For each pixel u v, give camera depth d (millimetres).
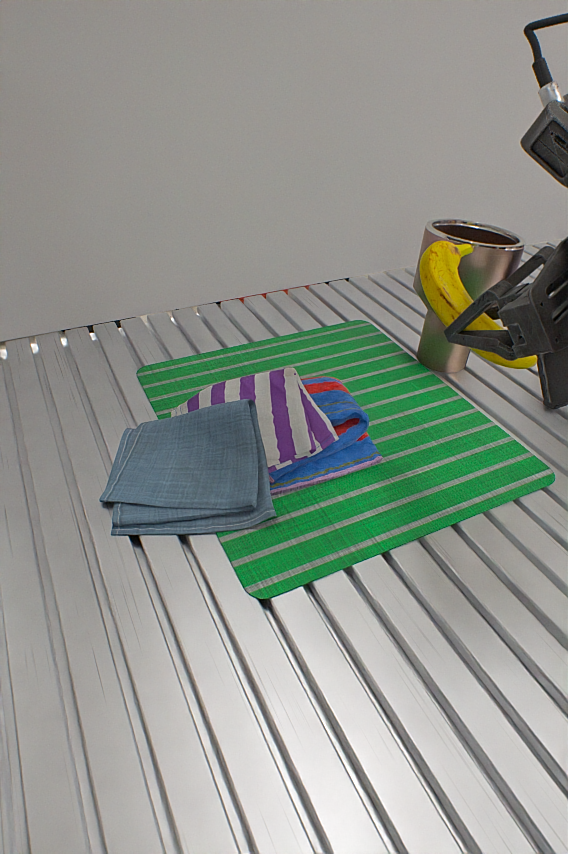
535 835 341
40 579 468
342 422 587
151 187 734
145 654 418
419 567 488
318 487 559
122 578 469
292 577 474
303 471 567
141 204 741
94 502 536
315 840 340
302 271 916
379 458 581
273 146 775
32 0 576
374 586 471
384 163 869
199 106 704
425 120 858
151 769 368
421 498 552
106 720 380
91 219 724
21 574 469
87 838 329
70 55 616
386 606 457
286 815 340
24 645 420
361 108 801
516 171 997
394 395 689
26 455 603
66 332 788
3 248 697
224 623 453
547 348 340
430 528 521
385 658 421
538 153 337
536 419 667
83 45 616
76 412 645
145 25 631
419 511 538
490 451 611
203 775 355
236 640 429
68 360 753
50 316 773
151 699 392
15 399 681
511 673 415
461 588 483
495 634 440
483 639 436
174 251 799
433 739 377
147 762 371
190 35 656
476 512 539
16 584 462
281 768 371
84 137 667
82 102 646
